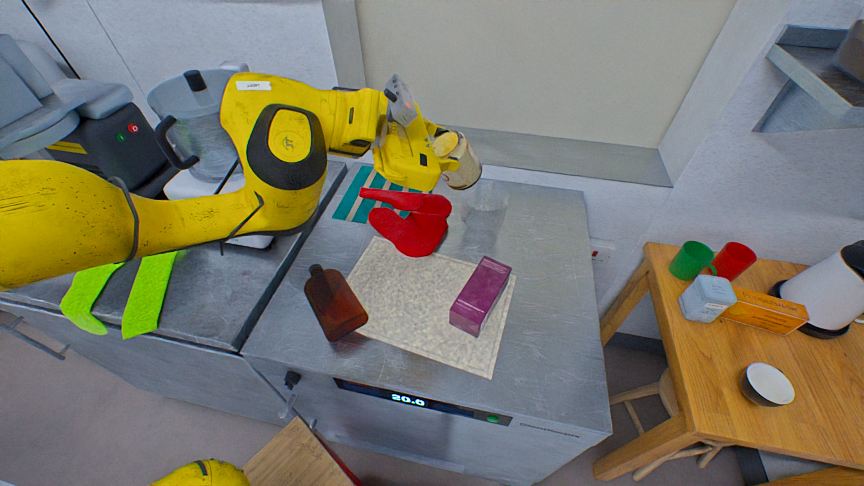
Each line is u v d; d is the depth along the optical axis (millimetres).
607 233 1198
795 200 969
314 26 900
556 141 1180
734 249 1042
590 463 1360
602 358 725
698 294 915
